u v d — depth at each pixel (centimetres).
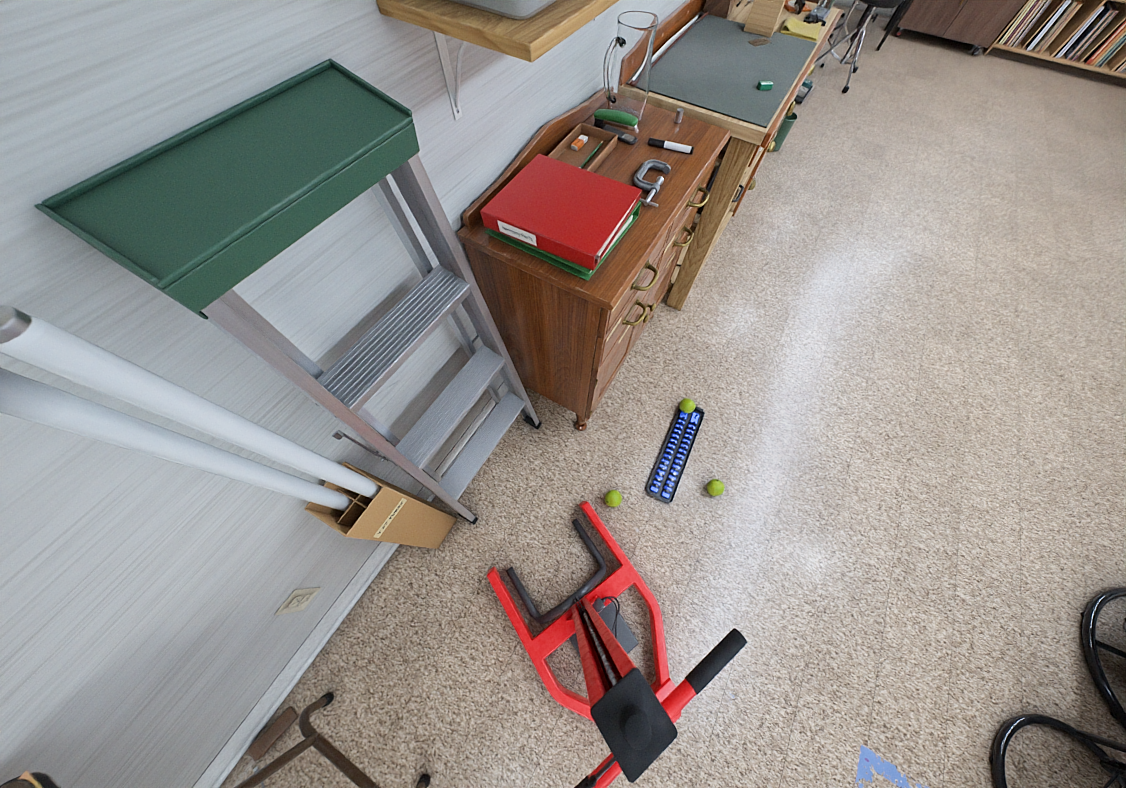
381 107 46.8
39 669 51.3
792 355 176.1
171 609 65.2
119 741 68.6
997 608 128.9
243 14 39.2
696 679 40.9
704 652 120.1
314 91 45.2
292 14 42.7
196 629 72.2
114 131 35.4
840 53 332.0
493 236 82.4
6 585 44.0
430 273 72.1
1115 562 137.3
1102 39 307.7
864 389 168.6
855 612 126.9
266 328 50.5
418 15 47.8
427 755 106.4
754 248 209.7
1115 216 234.7
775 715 113.2
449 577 127.7
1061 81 320.9
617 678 44.3
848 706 114.8
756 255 207.1
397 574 127.5
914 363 176.3
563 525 136.8
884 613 127.0
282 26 42.4
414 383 98.0
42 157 32.6
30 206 33.2
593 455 149.8
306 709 100.7
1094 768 110.0
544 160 86.1
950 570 134.1
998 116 288.8
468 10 47.4
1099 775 109.3
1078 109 298.5
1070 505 146.8
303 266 57.4
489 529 135.3
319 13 44.8
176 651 70.4
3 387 32.5
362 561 118.5
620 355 131.5
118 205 35.0
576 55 93.4
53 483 43.4
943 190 241.4
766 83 117.5
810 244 212.8
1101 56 312.9
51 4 29.7
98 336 41.0
